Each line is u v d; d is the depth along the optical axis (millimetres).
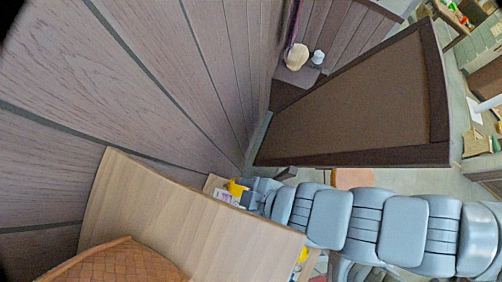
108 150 146
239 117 686
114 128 154
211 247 132
